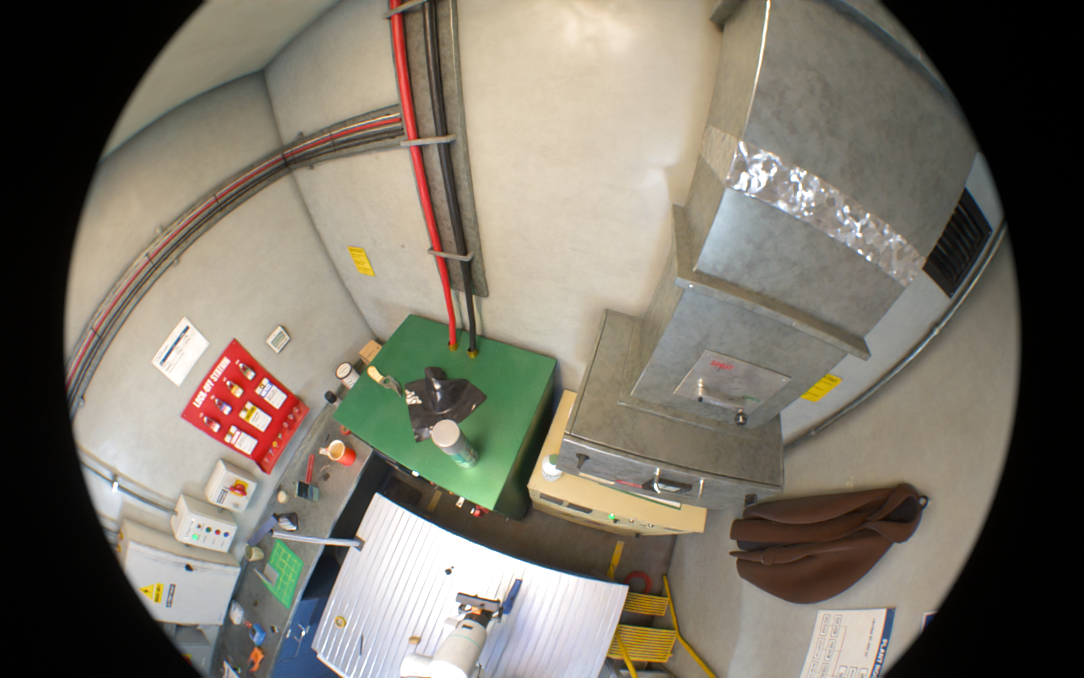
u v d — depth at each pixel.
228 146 0.356
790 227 0.191
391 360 0.883
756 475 0.403
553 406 1.223
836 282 0.197
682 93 0.282
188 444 0.403
